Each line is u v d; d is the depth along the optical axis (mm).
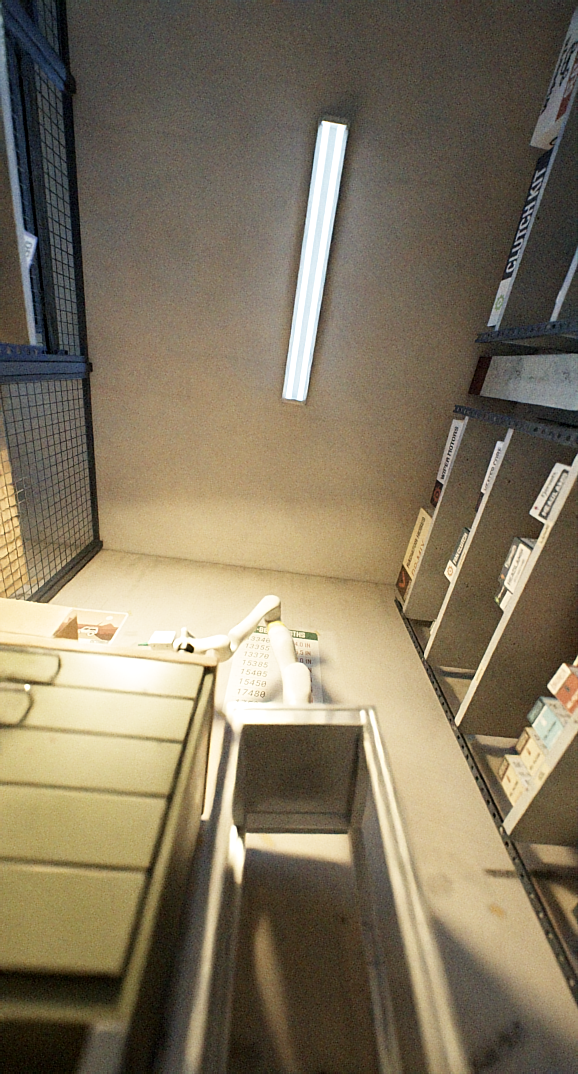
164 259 1832
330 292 1889
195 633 1863
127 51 1543
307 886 1017
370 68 1565
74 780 608
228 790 724
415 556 2119
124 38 1528
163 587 2179
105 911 475
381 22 1511
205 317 1933
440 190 1727
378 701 1635
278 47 1539
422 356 2009
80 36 1526
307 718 878
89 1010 410
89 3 1489
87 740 671
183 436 2179
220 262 1837
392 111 1618
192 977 507
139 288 1881
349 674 1758
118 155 1675
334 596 2351
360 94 1596
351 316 1932
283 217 1766
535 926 1008
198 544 2463
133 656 862
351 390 2078
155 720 726
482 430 1701
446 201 1743
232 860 958
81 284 1826
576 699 987
